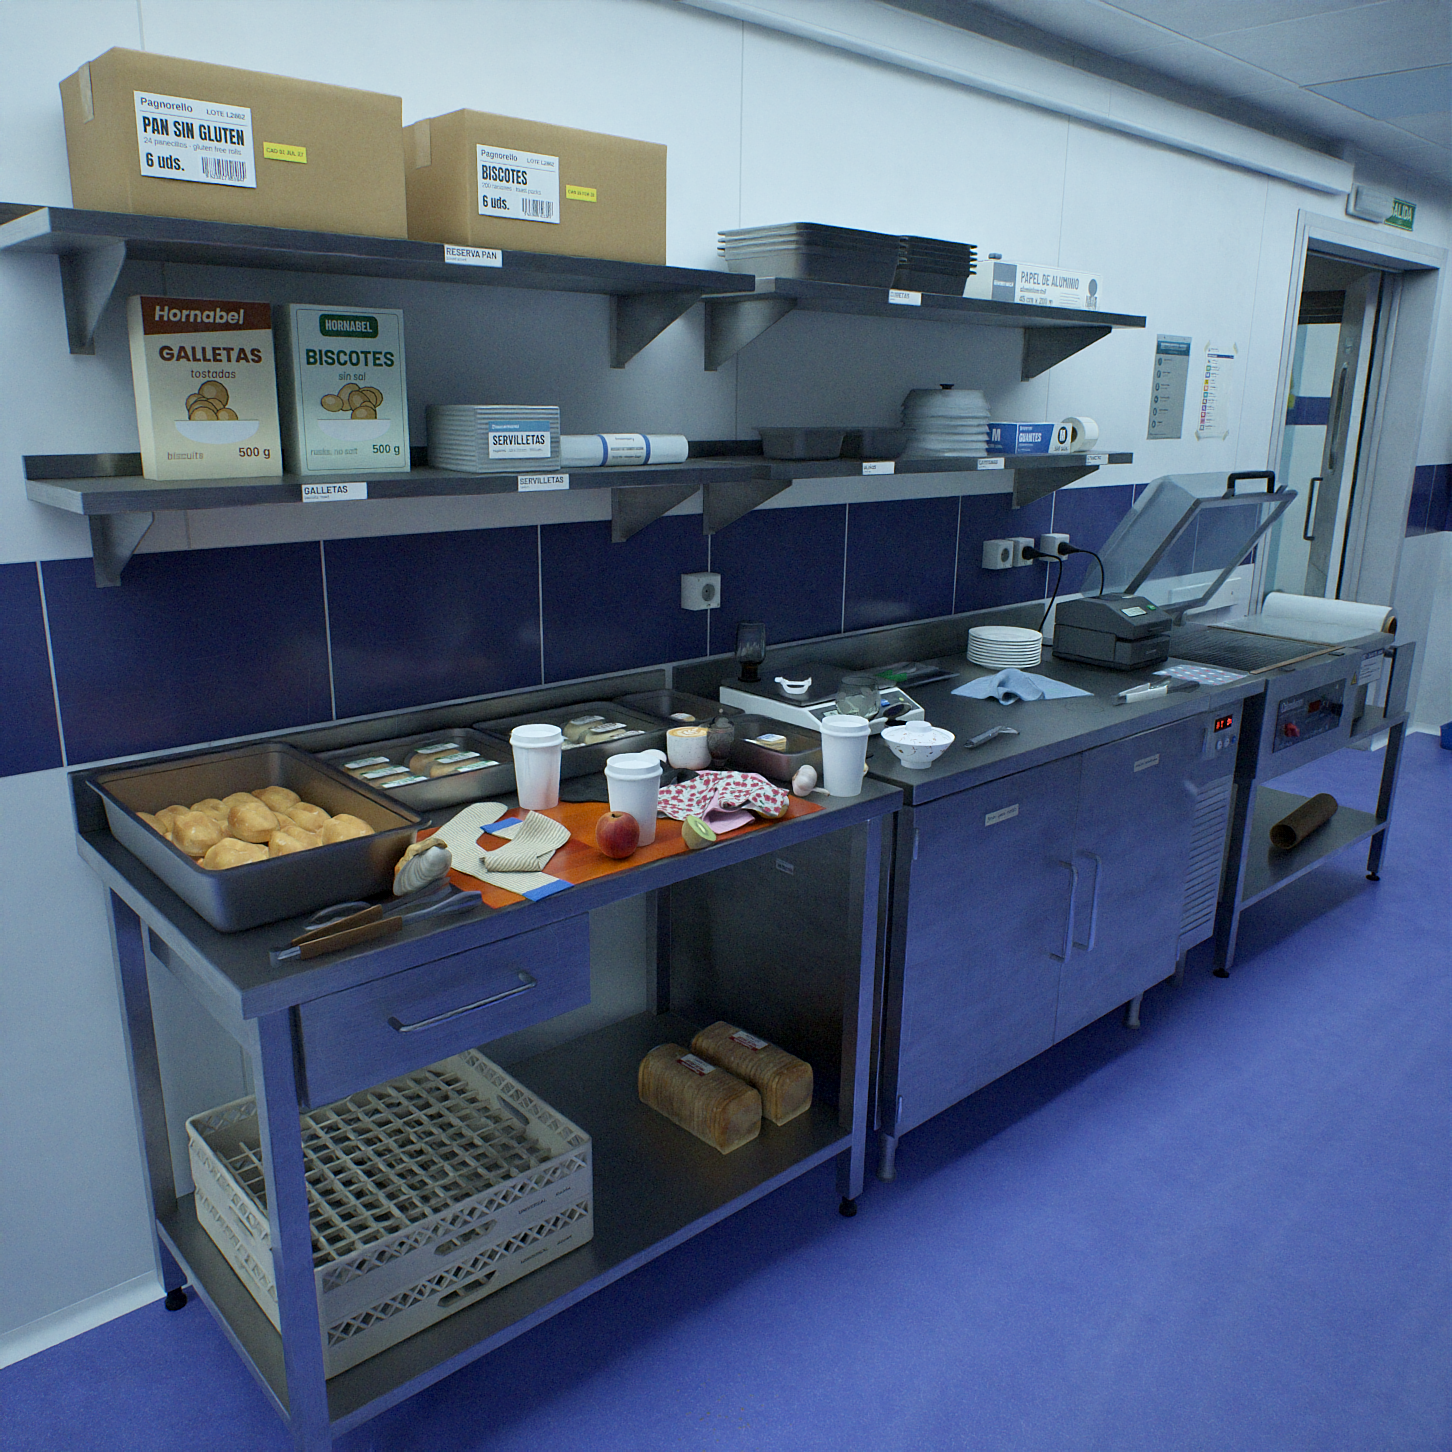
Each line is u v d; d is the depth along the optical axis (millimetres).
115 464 1856
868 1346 2092
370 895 1687
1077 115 3260
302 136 1678
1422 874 4236
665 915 2748
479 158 1859
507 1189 1895
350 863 1647
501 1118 2228
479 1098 2282
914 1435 1911
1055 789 2550
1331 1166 2602
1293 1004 3307
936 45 2797
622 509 2512
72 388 1805
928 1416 1947
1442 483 5726
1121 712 2757
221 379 1805
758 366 2704
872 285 2509
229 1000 1458
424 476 1934
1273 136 3910
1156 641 3173
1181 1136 2705
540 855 1826
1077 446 3218
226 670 2050
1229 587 4425
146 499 1629
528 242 1946
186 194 1596
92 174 1637
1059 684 2998
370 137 1742
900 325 2984
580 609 2517
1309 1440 1905
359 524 2155
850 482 2981
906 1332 2125
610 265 2041
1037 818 2526
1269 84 3548
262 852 1738
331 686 2184
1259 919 3850
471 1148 2262
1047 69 3080
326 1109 2211
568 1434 1902
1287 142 3977
